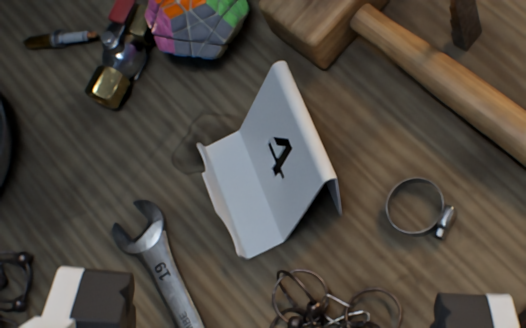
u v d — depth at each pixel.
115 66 0.762
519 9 0.719
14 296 0.750
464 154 0.692
